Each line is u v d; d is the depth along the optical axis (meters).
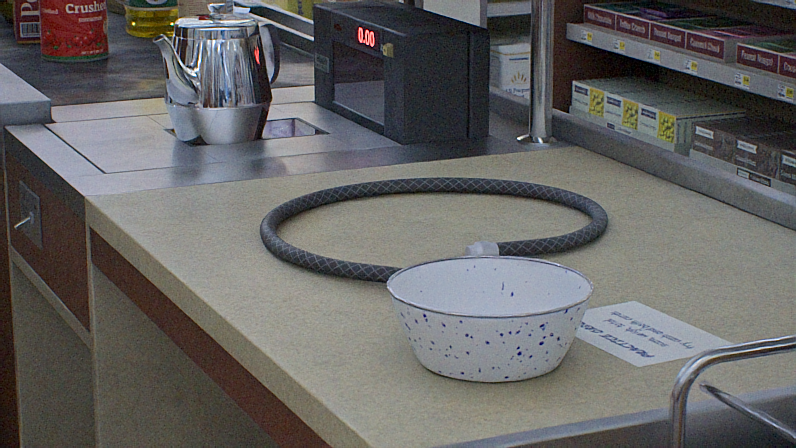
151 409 2.003
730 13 4.082
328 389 1.334
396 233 1.762
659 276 1.618
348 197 1.885
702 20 4.036
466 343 1.323
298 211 1.830
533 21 2.127
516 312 1.450
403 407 1.297
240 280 1.607
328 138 2.191
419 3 2.456
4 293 2.396
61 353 2.389
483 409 1.293
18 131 2.232
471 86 2.178
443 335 1.327
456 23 2.211
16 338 2.359
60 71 2.646
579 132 2.147
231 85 2.129
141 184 1.961
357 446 1.252
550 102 2.152
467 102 2.181
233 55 2.127
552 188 1.877
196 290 1.577
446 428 1.257
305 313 1.513
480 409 1.293
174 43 2.151
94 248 1.910
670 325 1.480
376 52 2.207
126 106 2.388
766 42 3.734
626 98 4.099
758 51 3.665
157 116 2.323
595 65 4.374
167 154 2.105
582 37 4.247
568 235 1.696
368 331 1.466
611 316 1.503
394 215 1.830
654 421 1.244
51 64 2.704
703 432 1.264
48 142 2.170
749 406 1.182
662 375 1.363
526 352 1.330
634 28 4.094
